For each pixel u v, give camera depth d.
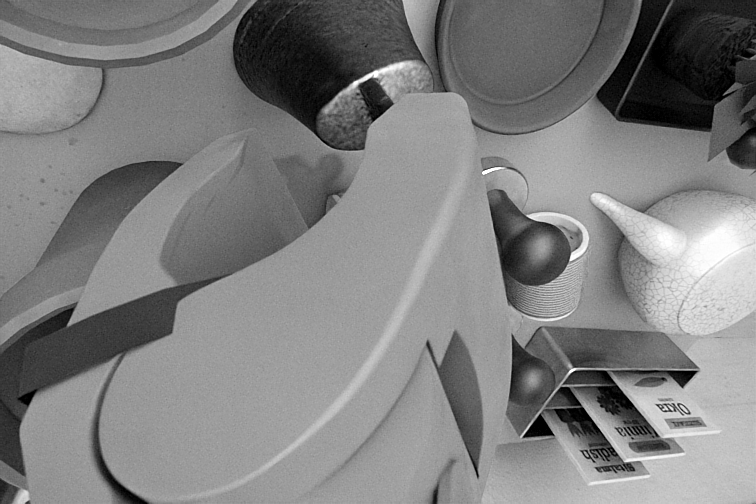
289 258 0.101
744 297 0.427
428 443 0.083
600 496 0.646
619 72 0.339
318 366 0.082
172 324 0.098
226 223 0.143
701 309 0.419
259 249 0.157
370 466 0.082
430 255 0.093
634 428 0.506
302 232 0.190
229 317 0.095
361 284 0.091
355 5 0.233
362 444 0.085
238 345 0.089
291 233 0.177
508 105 0.337
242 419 0.079
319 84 0.212
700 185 0.455
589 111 0.371
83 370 0.096
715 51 0.306
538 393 0.402
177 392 0.086
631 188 0.431
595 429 0.537
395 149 0.121
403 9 0.264
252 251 0.154
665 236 0.399
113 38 0.173
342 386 0.078
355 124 0.212
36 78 0.250
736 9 0.352
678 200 0.433
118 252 0.119
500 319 0.141
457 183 0.104
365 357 0.080
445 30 0.278
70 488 0.079
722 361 0.985
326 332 0.086
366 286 0.090
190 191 0.132
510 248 0.321
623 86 0.335
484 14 0.298
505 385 0.149
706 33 0.313
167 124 0.289
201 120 0.294
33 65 0.246
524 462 0.652
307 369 0.082
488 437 0.138
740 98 0.282
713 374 0.942
